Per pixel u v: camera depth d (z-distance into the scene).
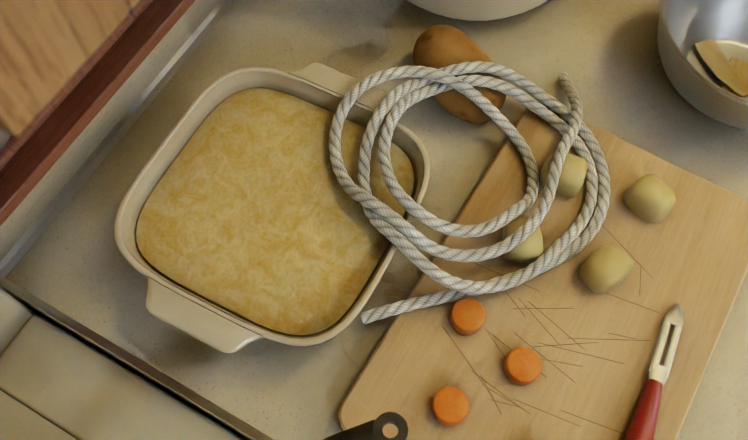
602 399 0.562
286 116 0.628
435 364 0.573
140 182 0.590
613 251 0.586
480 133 0.684
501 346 0.579
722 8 0.721
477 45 0.677
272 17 0.740
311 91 0.632
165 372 0.586
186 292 0.547
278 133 0.621
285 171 0.607
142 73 0.676
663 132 0.686
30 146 0.509
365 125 0.630
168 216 0.592
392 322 0.605
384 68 0.715
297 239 0.579
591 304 0.594
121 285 0.617
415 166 0.612
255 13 0.742
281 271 0.570
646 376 0.570
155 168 0.600
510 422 0.554
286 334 0.563
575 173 0.616
